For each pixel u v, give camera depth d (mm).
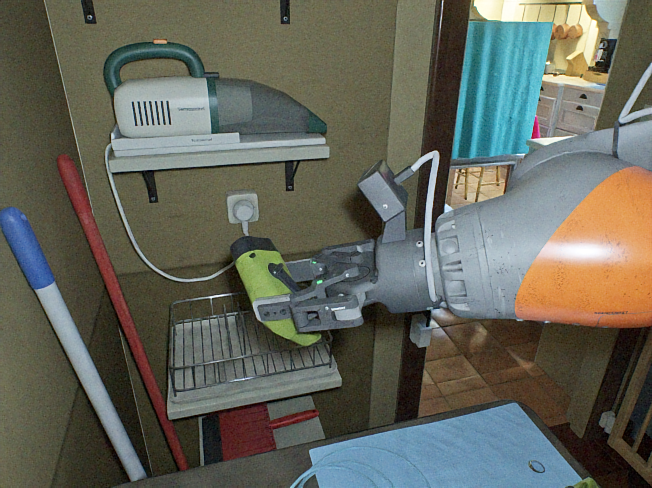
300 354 992
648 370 1572
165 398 1210
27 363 546
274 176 1035
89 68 851
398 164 1103
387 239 416
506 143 2503
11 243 521
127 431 1046
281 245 1112
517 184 420
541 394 2042
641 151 397
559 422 1903
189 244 1048
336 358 1311
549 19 5376
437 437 681
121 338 1104
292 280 472
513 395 2034
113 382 967
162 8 842
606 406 1754
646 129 388
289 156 854
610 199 340
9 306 516
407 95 1036
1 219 508
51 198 704
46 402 590
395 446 666
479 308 386
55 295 567
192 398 900
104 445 840
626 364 1666
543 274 352
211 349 1049
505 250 363
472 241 375
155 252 1035
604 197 342
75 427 692
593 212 341
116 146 782
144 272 1048
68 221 779
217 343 1068
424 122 1072
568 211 349
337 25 936
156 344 1135
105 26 830
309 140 868
